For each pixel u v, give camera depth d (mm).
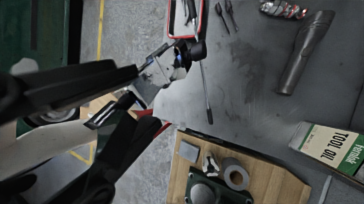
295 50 206
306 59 192
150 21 1316
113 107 72
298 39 202
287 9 208
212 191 343
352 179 136
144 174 1456
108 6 1526
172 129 1286
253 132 252
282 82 216
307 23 191
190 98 298
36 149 225
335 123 206
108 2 1523
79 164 1926
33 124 1448
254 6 240
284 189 307
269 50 235
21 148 213
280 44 228
